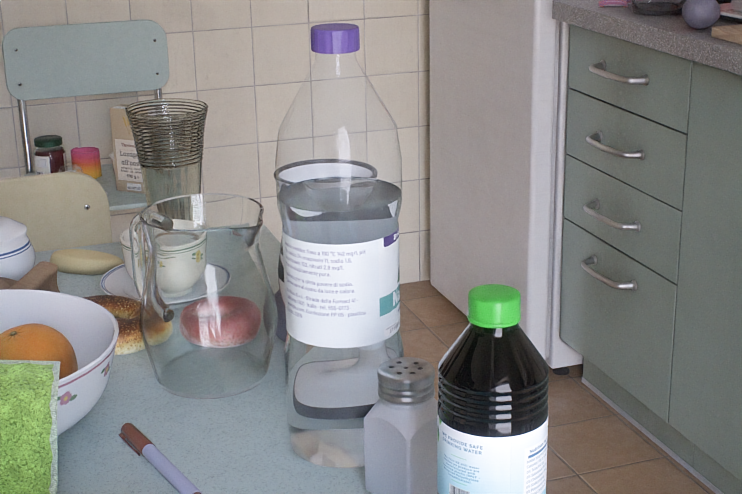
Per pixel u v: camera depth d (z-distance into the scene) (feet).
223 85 10.140
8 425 2.765
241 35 10.063
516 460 2.235
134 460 3.021
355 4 10.308
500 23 8.794
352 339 2.833
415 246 11.197
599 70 7.708
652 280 7.689
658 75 7.329
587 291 8.533
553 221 8.853
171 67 9.950
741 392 6.923
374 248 2.786
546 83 8.436
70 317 3.408
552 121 8.551
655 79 7.366
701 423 7.358
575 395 9.025
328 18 10.267
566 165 8.595
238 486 2.893
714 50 6.538
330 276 2.782
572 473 7.952
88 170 9.241
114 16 9.676
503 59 8.822
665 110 7.304
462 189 9.861
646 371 7.900
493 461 2.229
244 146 10.361
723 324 7.008
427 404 2.745
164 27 9.833
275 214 10.642
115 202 8.704
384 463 2.781
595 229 8.311
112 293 3.957
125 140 8.809
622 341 8.150
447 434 2.266
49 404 2.805
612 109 7.894
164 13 9.799
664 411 7.749
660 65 7.294
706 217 7.036
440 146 10.198
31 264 4.097
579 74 8.252
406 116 10.775
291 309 2.881
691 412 7.449
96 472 2.968
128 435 3.089
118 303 3.784
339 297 2.797
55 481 2.753
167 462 2.934
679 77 7.119
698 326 7.257
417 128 10.846
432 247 10.674
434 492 2.811
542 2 8.240
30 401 2.799
